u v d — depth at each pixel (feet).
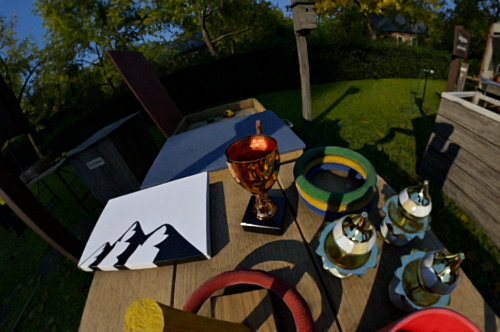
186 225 0.826
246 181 0.536
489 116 1.215
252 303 0.472
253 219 0.773
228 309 0.464
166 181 2.285
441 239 1.989
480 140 1.522
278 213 0.772
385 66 13.502
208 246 0.730
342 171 1.005
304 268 0.598
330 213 0.727
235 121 3.670
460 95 2.140
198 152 2.792
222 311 0.460
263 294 0.492
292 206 0.879
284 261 0.644
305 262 0.618
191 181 1.141
